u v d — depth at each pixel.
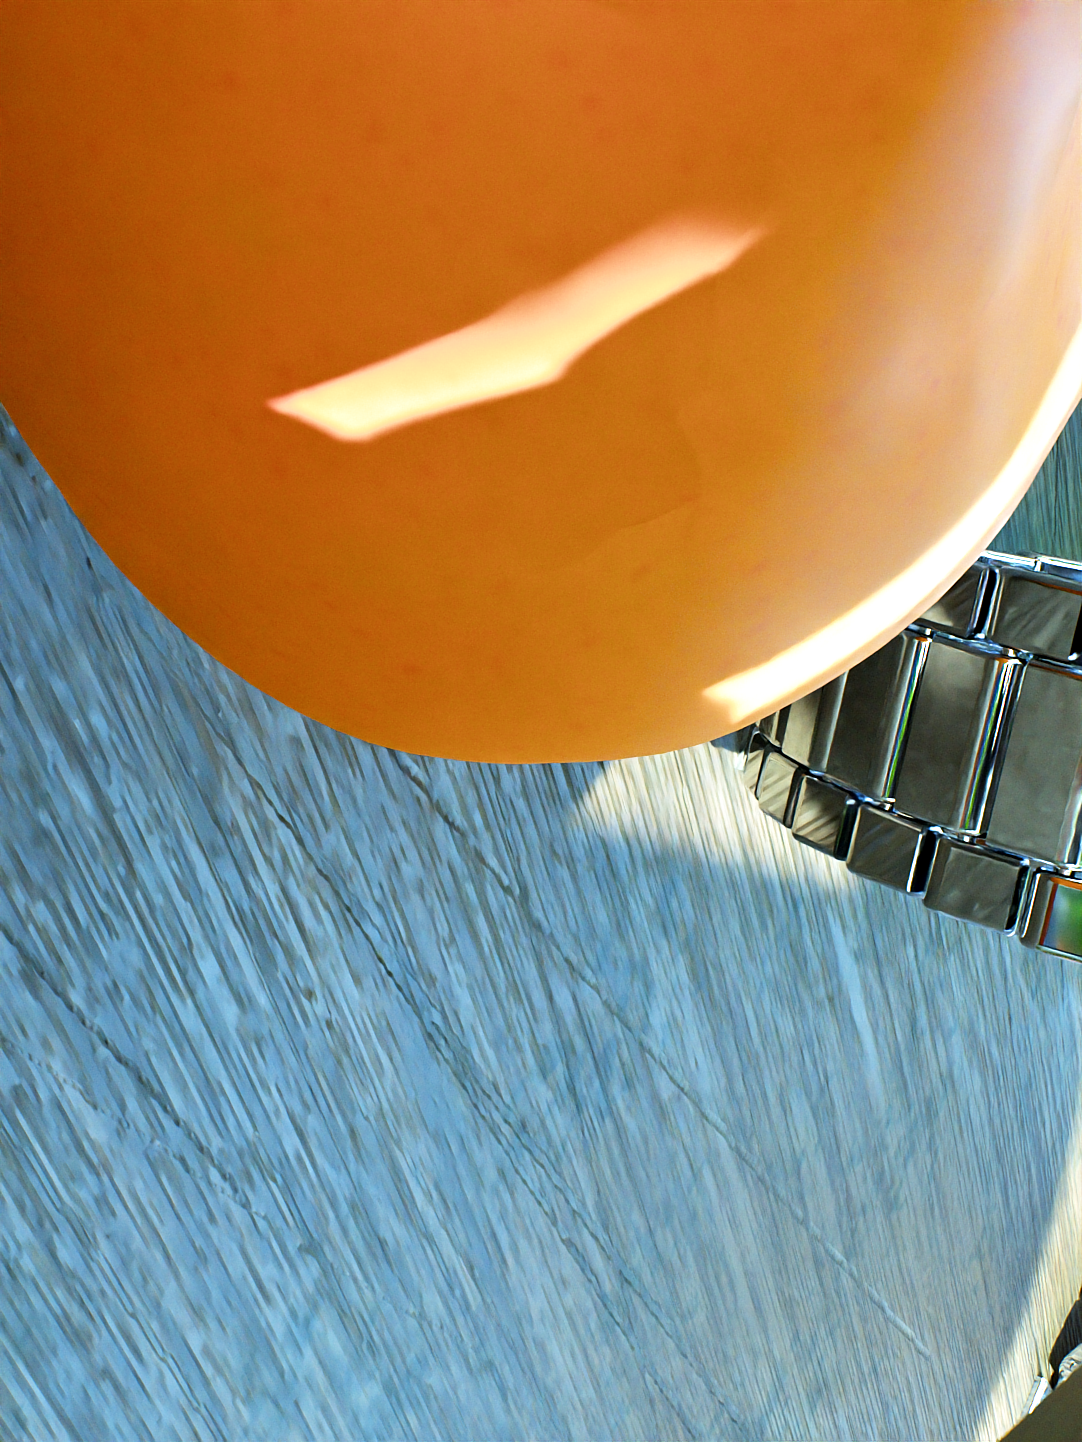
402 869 0.184
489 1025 0.199
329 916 0.178
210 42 0.097
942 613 0.188
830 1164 0.260
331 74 0.097
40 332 0.109
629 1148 0.223
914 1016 0.269
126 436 0.110
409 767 0.182
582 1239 0.220
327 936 0.178
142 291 0.104
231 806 0.166
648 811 0.212
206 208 0.101
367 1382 0.197
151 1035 0.165
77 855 0.155
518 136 0.097
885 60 0.099
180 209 0.101
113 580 0.152
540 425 0.104
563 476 0.106
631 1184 0.225
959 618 0.187
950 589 0.187
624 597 0.111
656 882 0.216
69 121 0.101
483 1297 0.208
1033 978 0.295
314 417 0.105
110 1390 0.170
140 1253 0.169
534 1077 0.206
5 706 0.147
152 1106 0.167
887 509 0.114
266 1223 0.180
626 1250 0.227
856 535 0.114
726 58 0.097
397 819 0.182
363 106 0.097
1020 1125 0.303
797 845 0.236
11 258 0.108
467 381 0.103
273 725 0.168
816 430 0.108
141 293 0.104
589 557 0.109
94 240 0.104
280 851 0.172
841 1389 0.276
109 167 0.102
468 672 0.115
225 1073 0.172
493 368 0.102
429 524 0.108
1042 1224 0.318
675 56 0.097
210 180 0.100
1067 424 0.265
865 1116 0.264
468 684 0.116
